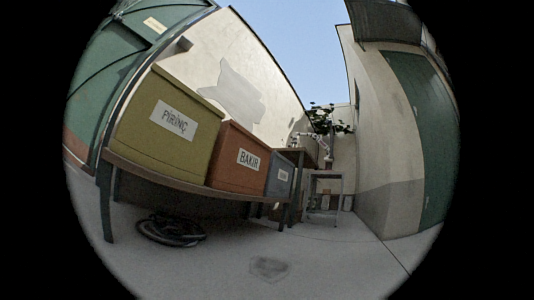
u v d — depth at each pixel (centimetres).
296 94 256.1
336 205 277.7
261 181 71.9
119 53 29.1
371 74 92.3
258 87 148.8
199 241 44.2
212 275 22.8
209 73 92.7
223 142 52.1
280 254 48.7
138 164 24.3
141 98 24.7
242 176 59.9
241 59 124.7
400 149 58.5
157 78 28.3
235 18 112.9
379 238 45.7
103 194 11.4
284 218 93.6
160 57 55.7
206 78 90.7
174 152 34.8
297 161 171.6
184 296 8.5
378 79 85.7
